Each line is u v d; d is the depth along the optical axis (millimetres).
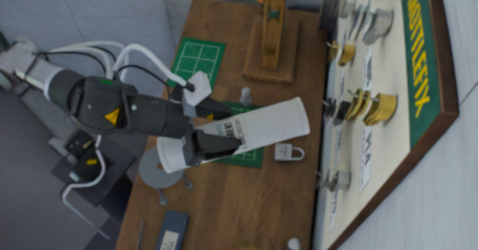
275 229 949
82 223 1849
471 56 262
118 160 1039
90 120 545
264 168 1026
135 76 1870
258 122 674
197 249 925
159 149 676
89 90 540
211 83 1148
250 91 1138
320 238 846
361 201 474
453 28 299
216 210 972
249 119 678
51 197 1909
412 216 335
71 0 1477
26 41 676
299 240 936
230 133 672
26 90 753
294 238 875
